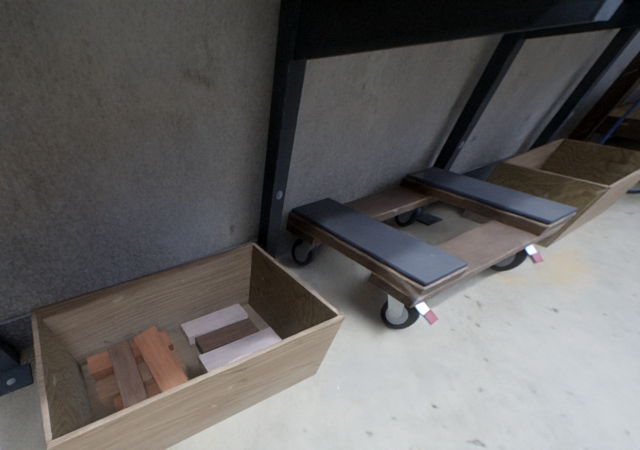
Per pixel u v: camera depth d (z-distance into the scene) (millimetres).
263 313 600
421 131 724
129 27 342
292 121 472
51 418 303
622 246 776
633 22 485
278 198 572
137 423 328
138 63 368
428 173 750
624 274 694
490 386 495
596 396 477
